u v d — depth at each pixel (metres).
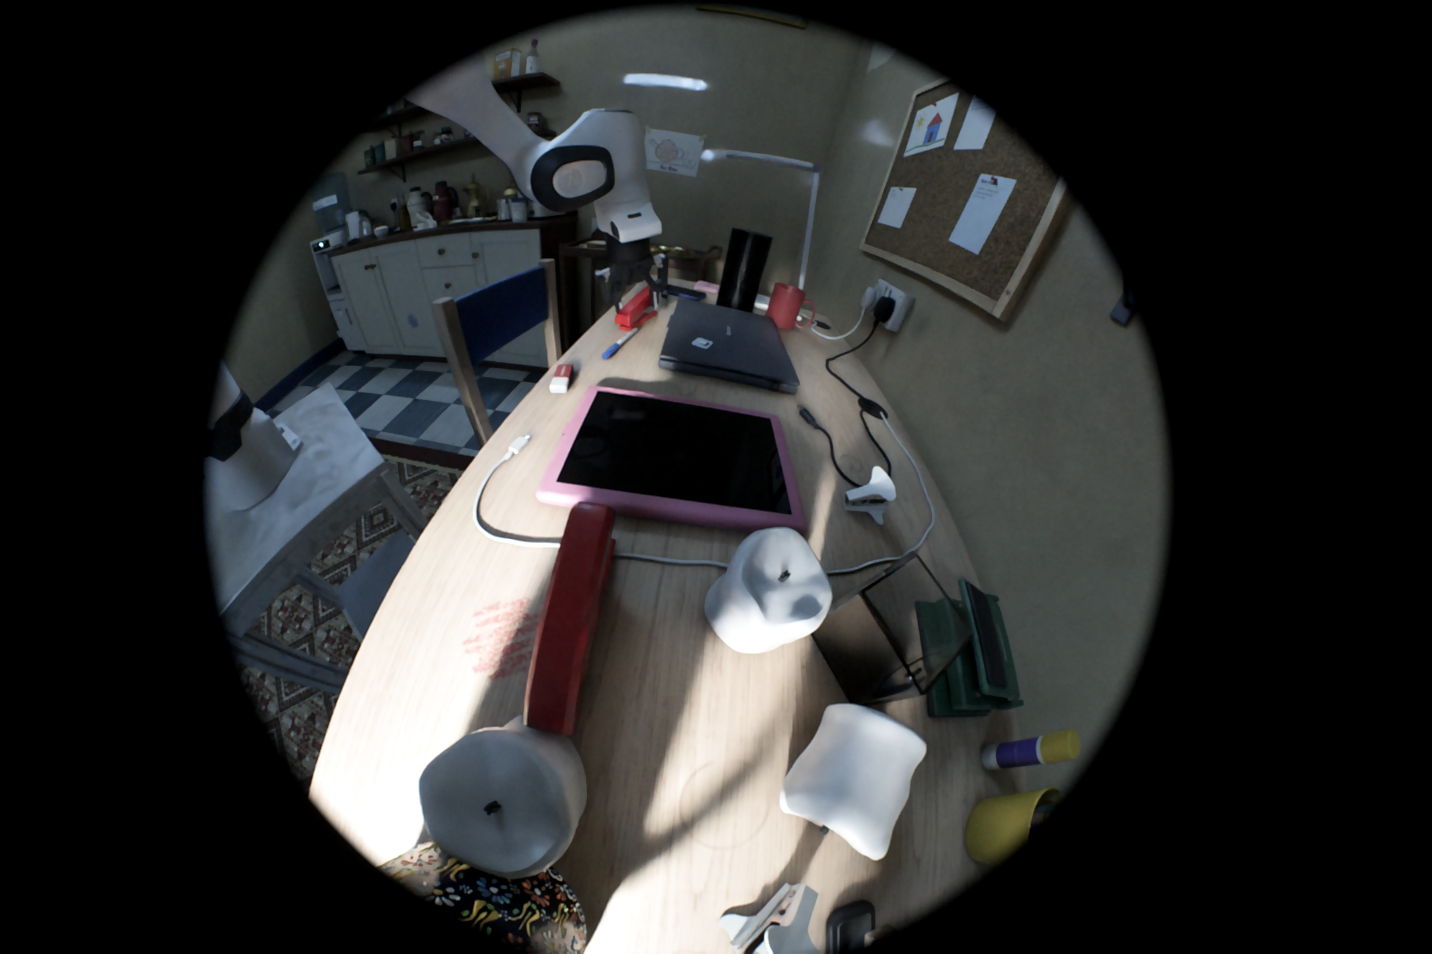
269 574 0.202
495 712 0.158
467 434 1.304
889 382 0.578
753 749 0.171
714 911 0.097
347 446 0.333
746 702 0.191
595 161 0.268
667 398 0.381
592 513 0.197
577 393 0.389
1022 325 0.260
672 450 0.319
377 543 0.872
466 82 0.132
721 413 0.378
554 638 0.155
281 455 0.267
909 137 0.411
